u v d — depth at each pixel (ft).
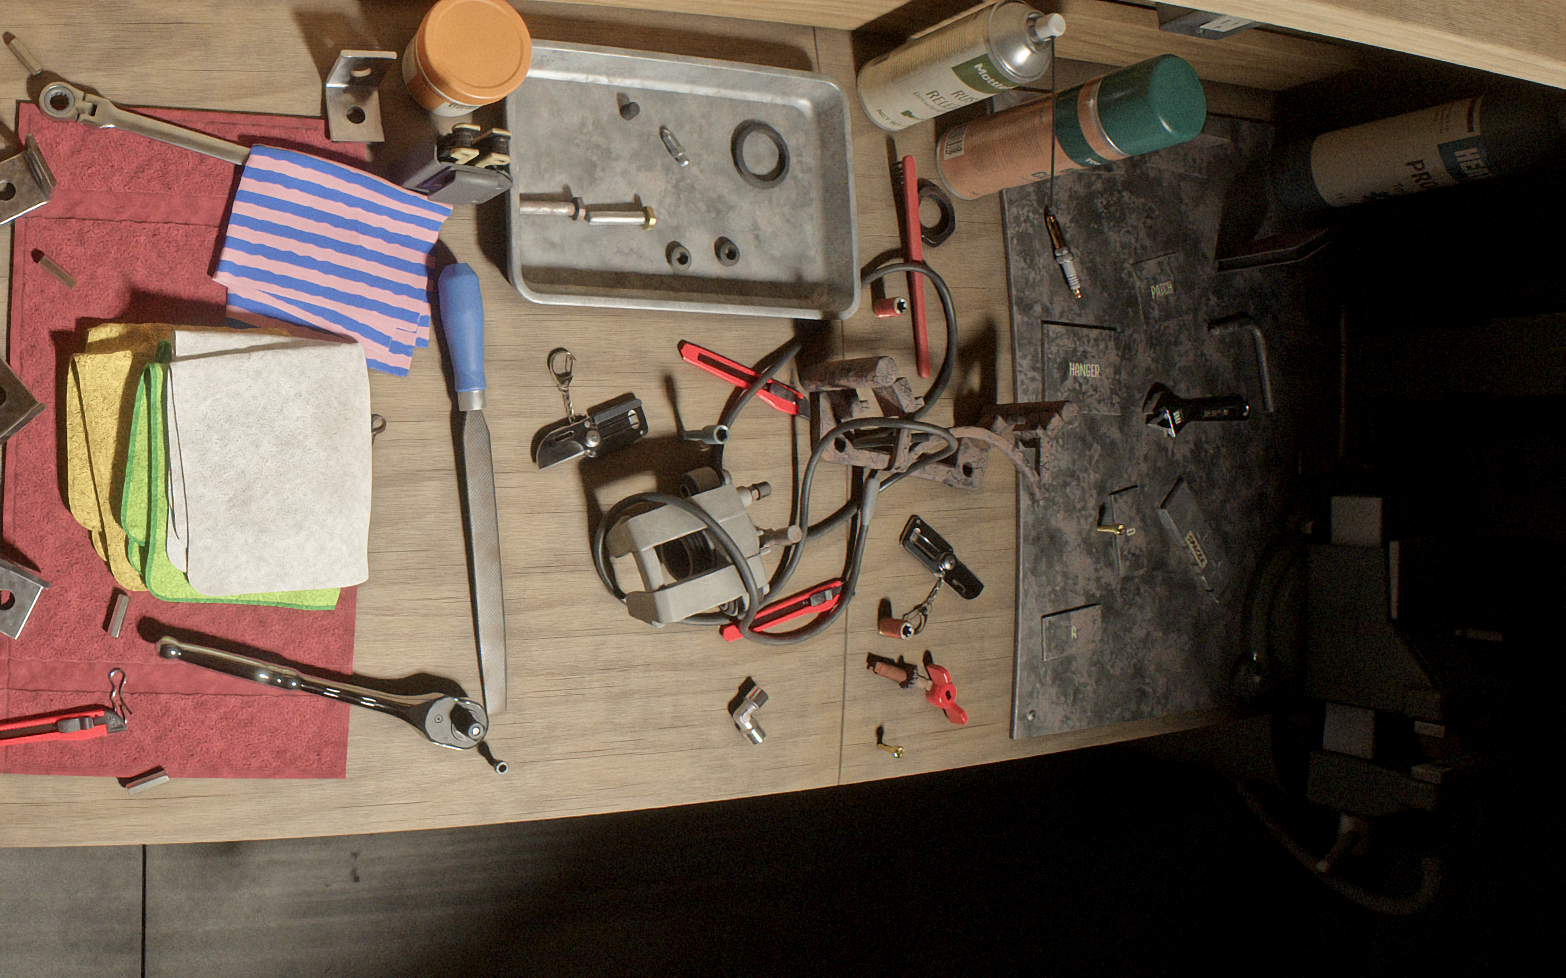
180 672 2.541
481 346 2.501
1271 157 2.584
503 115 2.564
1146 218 2.576
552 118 2.586
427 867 5.448
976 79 2.214
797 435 2.573
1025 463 2.276
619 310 2.583
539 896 5.441
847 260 2.493
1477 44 0.754
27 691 2.539
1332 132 2.390
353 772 2.546
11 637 2.543
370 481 2.498
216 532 2.422
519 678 2.553
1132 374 2.560
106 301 2.569
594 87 2.589
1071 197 2.577
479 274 2.586
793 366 2.579
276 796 2.544
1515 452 3.009
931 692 2.528
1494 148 1.882
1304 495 2.547
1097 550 2.543
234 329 2.532
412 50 2.496
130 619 2.545
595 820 5.454
